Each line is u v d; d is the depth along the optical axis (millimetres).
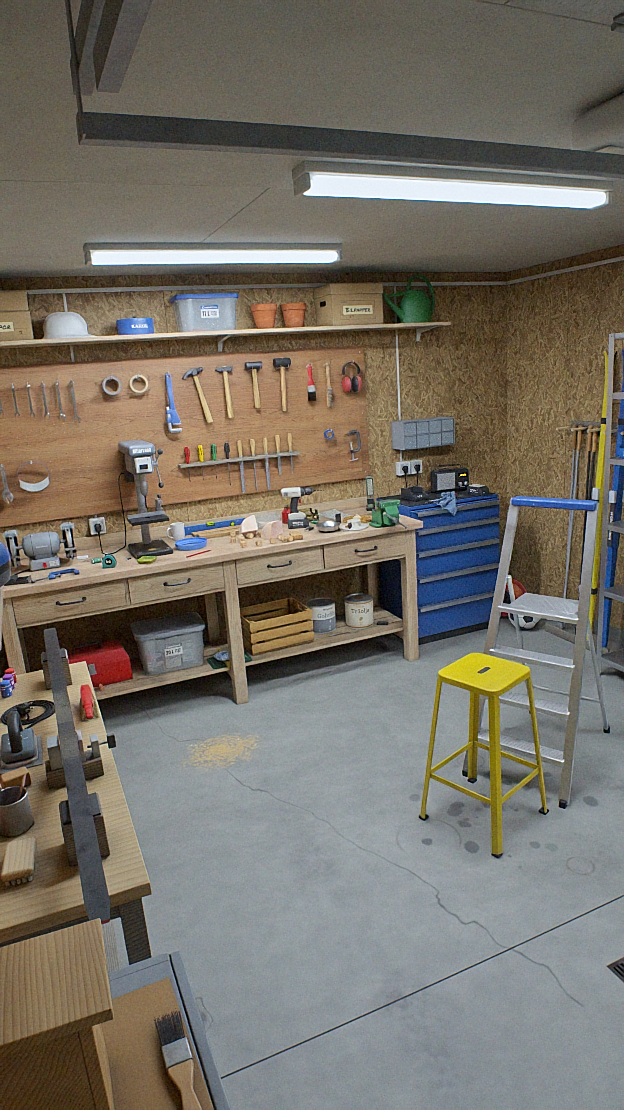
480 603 4653
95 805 1534
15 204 2189
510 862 2525
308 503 4494
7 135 1595
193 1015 990
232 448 4185
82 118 989
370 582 4706
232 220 2656
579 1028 1860
